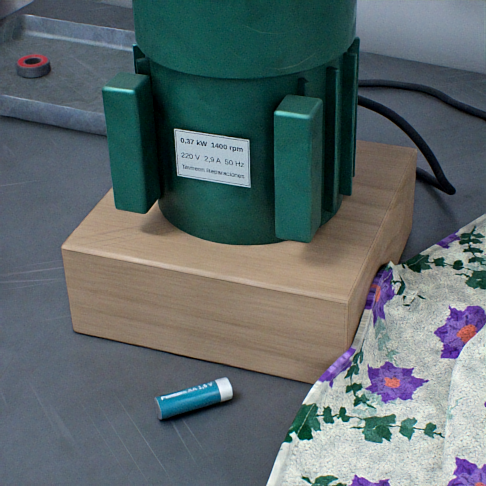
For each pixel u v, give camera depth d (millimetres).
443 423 654
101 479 629
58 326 751
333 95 654
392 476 619
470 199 875
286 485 614
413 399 672
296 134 618
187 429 662
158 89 666
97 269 702
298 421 640
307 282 660
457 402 641
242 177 662
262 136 650
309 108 616
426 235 833
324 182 694
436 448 637
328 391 658
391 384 684
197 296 684
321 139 639
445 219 851
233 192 673
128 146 665
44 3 1263
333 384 661
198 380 699
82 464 639
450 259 798
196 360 716
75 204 885
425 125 983
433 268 789
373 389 680
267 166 663
